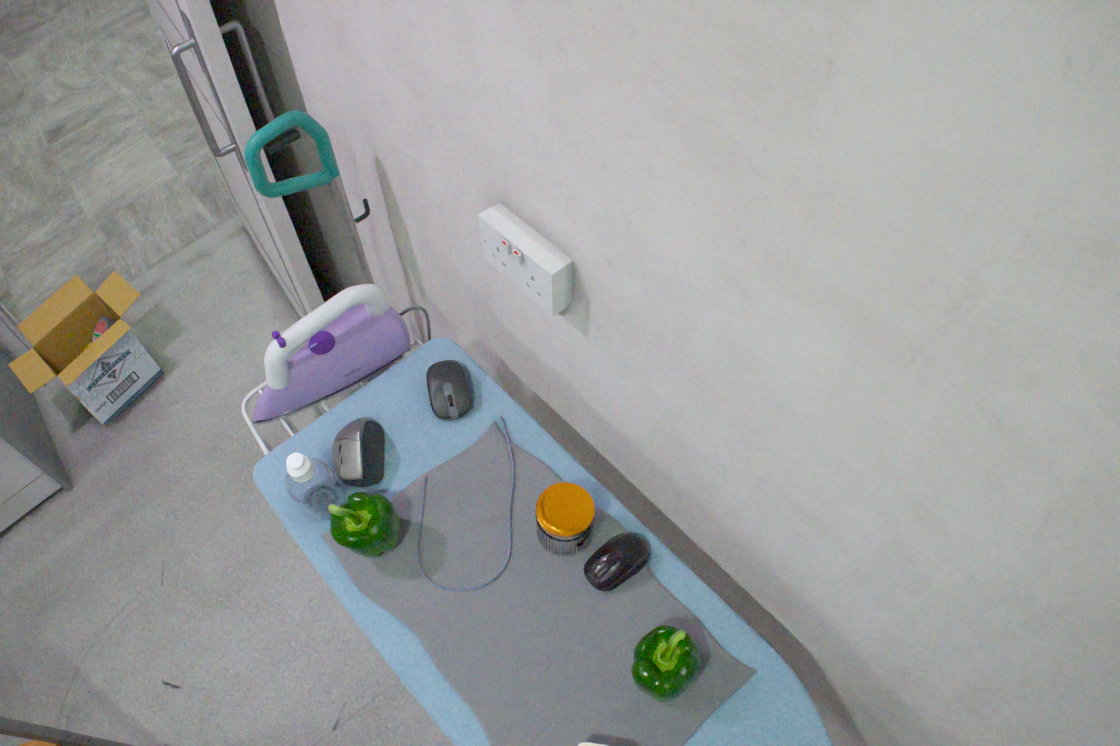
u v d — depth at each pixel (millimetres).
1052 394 452
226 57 1177
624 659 868
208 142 1339
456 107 904
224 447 2044
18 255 2553
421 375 1113
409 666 870
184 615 1761
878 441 646
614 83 643
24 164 2899
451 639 888
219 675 1673
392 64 969
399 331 1115
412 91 973
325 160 1176
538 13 661
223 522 1911
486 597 918
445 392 1057
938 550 658
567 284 941
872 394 618
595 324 970
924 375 552
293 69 1303
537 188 872
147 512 1928
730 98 546
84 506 1938
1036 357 448
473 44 782
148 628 1738
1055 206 376
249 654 1706
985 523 582
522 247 925
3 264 2530
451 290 1341
